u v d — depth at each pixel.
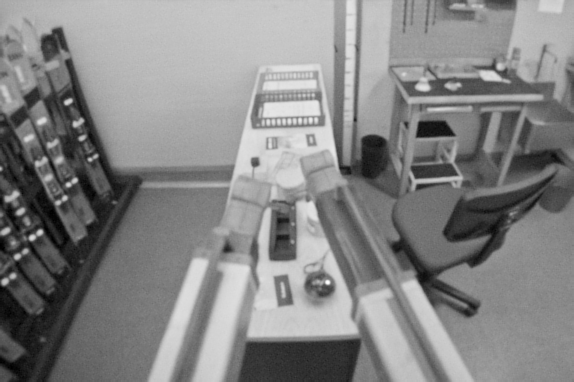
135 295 1.738
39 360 1.245
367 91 2.406
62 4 2.016
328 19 2.140
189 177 2.669
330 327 0.764
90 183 2.452
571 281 1.631
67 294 1.602
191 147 2.632
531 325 1.455
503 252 1.889
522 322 1.479
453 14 2.102
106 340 1.484
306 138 1.443
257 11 2.106
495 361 1.330
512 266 1.792
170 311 1.663
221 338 0.366
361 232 0.483
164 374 0.329
